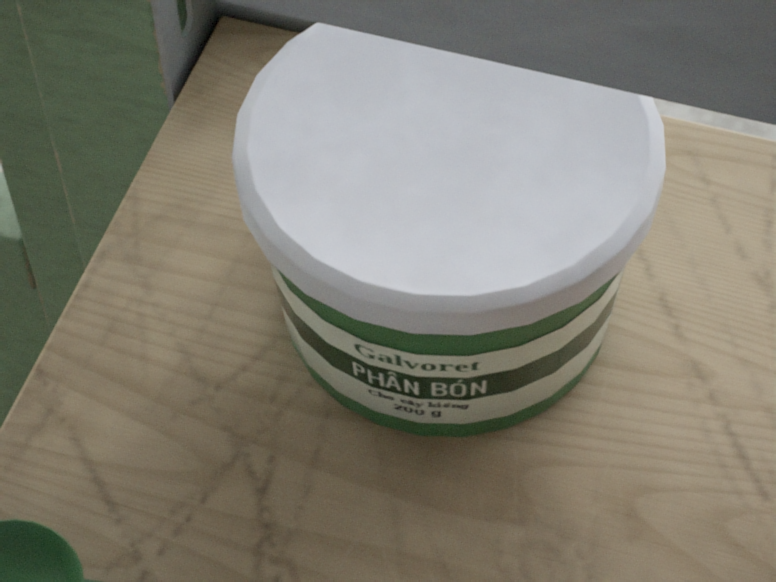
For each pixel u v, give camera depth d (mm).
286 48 490
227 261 541
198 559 483
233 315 529
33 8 695
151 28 683
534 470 497
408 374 473
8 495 495
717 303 529
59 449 504
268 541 486
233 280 537
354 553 483
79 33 698
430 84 481
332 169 465
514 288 441
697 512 489
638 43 160
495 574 479
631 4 157
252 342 523
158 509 492
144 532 488
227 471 499
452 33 167
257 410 510
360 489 495
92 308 531
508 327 447
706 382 513
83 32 697
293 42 491
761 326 524
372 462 499
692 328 524
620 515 488
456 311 439
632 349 520
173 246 544
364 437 504
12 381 1027
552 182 461
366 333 462
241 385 515
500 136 470
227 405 511
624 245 450
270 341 524
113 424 508
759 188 553
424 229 453
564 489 493
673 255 539
